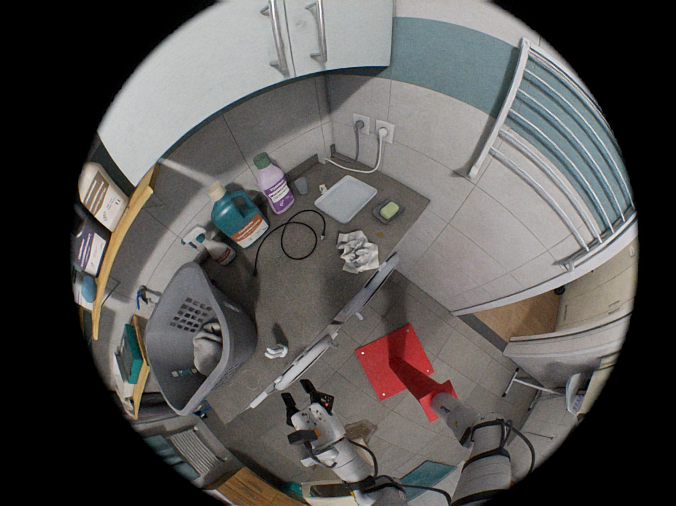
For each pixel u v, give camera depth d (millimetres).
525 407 646
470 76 209
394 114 475
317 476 380
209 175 414
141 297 299
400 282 1445
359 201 673
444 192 598
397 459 678
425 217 782
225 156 424
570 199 196
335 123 679
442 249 856
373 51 239
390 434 840
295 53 155
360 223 629
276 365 416
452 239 748
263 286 529
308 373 1118
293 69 184
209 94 116
